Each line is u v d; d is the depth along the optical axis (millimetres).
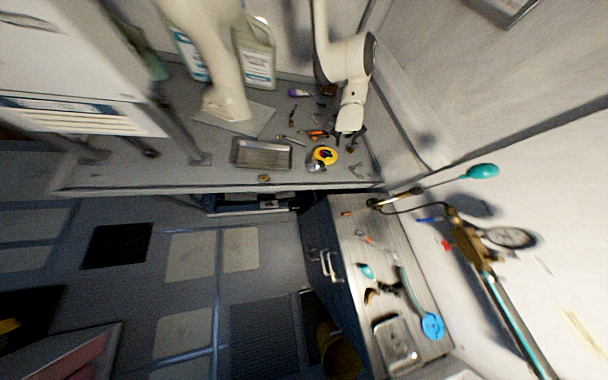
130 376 805
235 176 525
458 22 369
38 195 1040
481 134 349
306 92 800
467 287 392
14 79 202
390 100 546
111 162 455
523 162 286
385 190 663
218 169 522
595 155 222
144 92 256
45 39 169
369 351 387
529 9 268
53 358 608
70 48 178
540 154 267
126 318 890
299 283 1167
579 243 241
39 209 1010
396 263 505
